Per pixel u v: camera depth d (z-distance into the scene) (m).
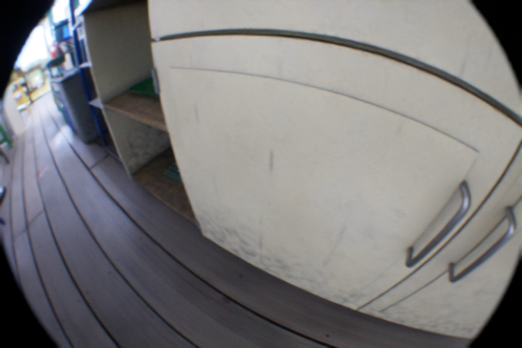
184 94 0.312
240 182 0.370
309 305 0.555
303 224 0.347
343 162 0.239
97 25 0.441
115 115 0.694
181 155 0.433
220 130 0.318
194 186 0.484
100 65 0.539
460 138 0.142
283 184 0.316
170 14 0.228
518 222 0.114
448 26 0.093
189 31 0.235
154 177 0.863
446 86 0.127
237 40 0.214
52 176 0.966
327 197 0.284
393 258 0.280
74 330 0.363
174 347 0.427
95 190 0.895
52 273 0.502
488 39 0.072
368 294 0.386
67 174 0.987
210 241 0.733
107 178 0.970
